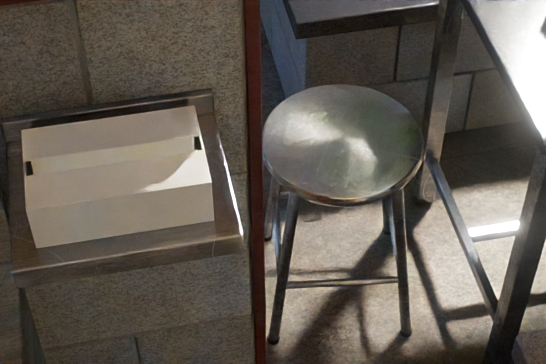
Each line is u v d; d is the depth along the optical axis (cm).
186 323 152.8
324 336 225.2
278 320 219.1
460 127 266.0
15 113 117.3
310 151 198.9
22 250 107.9
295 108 206.8
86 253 107.6
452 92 256.2
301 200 251.8
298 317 228.6
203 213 109.4
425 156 237.7
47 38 110.8
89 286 142.2
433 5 230.8
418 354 222.1
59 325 147.0
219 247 109.9
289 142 200.5
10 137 118.0
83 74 115.7
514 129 268.1
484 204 250.8
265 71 283.5
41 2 107.5
